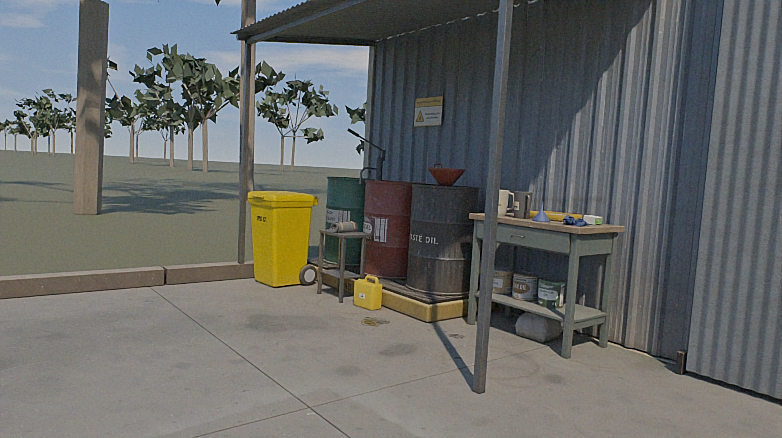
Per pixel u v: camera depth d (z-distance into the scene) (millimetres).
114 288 4665
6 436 2196
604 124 3955
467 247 4435
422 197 4414
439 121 5269
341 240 5018
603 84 3938
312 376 2997
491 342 3785
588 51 4051
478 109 4913
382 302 4595
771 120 2960
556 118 4254
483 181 4873
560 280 3896
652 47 3669
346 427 2431
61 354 3115
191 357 3182
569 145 4183
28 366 2917
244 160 5274
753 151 3028
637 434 2521
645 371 3373
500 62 2743
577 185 4132
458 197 4339
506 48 2740
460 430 2463
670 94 3585
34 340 3320
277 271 5030
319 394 2766
